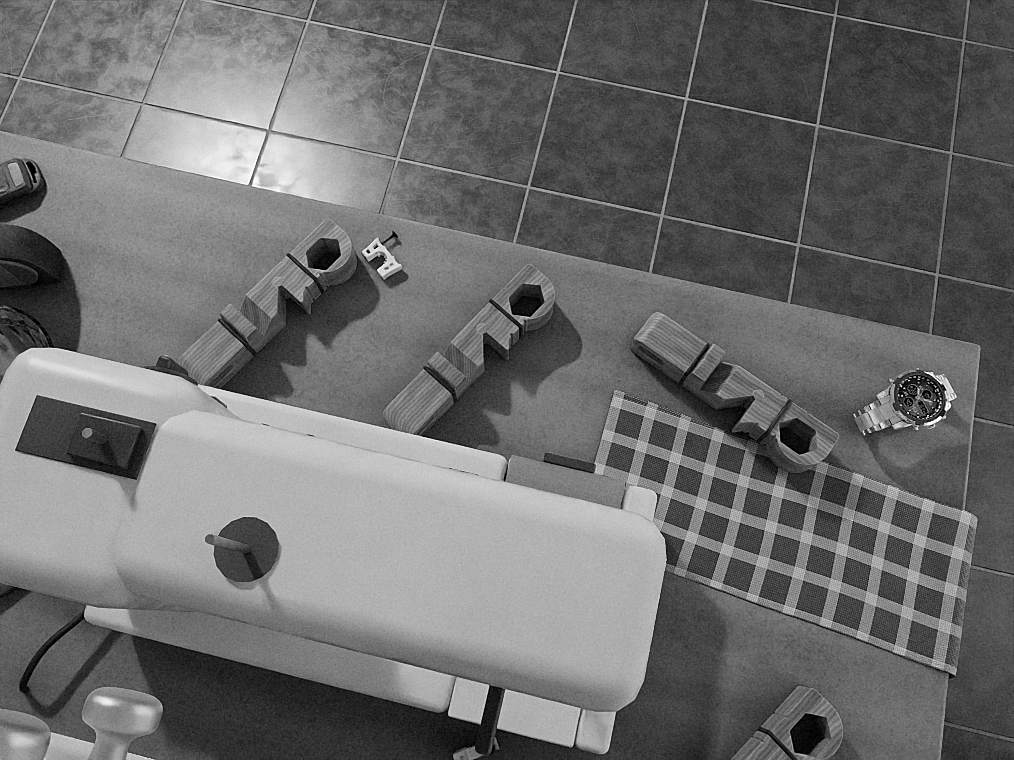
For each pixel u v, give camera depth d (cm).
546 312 74.2
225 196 80.5
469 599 42.6
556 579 42.8
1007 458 150.7
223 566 42.9
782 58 172.3
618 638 42.1
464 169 165.8
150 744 67.8
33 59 172.4
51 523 43.6
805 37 173.6
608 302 77.6
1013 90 170.2
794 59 172.2
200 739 67.9
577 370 75.9
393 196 164.3
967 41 173.4
